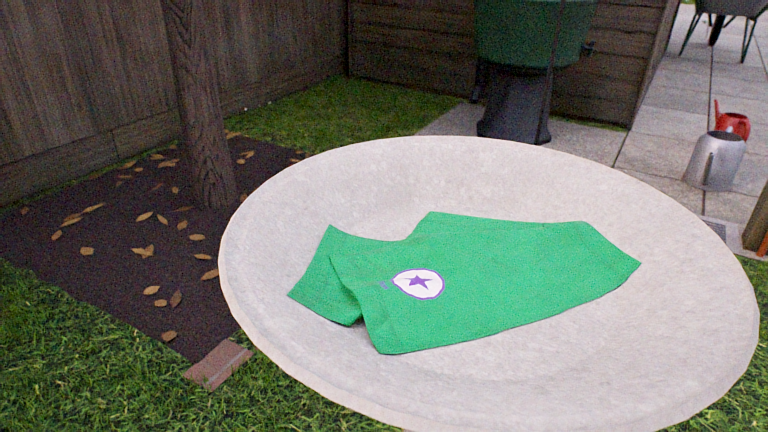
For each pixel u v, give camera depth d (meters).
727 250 0.453
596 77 2.700
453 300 0.464
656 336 0.399
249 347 1.288
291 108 2.870
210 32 2.450
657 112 2.997
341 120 2.752
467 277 0.486
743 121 2.400
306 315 0.408
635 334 0.415
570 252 0.533
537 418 0.299
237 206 1.896
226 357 1.255
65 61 1.909
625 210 0.552
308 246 0.512
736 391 1.204
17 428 1.066
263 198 0.525
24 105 1.827
